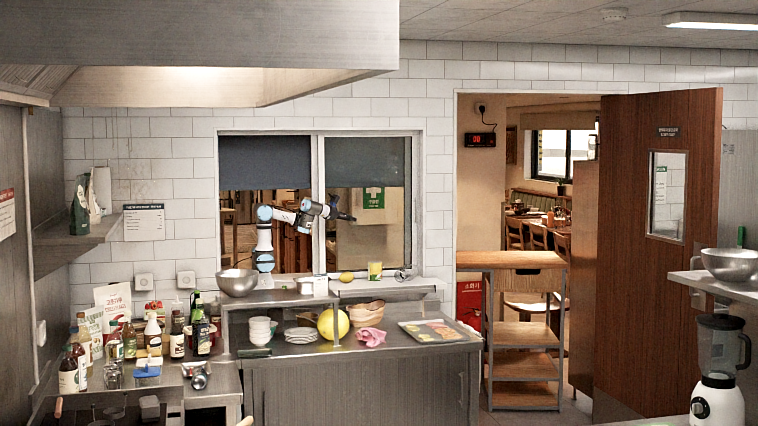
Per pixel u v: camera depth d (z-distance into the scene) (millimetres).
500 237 6071
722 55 4349
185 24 992
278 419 3298
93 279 3610
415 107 3923
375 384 3417
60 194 3410
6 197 2371
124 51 976
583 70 4140
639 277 4005
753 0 2709
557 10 2941
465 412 3542
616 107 4174
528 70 4059
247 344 3418
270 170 4033
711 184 3433
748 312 2474
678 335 3696
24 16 943
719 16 2995
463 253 5151
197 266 3726
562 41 3986
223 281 3338
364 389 3383
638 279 4015
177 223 3682
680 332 3680
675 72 4283
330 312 3438
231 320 3777
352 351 3317
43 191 3005
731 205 4221
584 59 4135
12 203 2451
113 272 3630
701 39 3900
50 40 953
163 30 986
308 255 7422
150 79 2749
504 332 5028
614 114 4196
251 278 3360
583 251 4873
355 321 3686
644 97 3916
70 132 3521
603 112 4306
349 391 3366
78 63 964
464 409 3539
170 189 3658
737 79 4389
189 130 3654
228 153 3972
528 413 4846
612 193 4238
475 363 3496
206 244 3726
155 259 3672
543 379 4833
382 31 1058
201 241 3719
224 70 2811
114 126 3567
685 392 3654
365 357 3334
